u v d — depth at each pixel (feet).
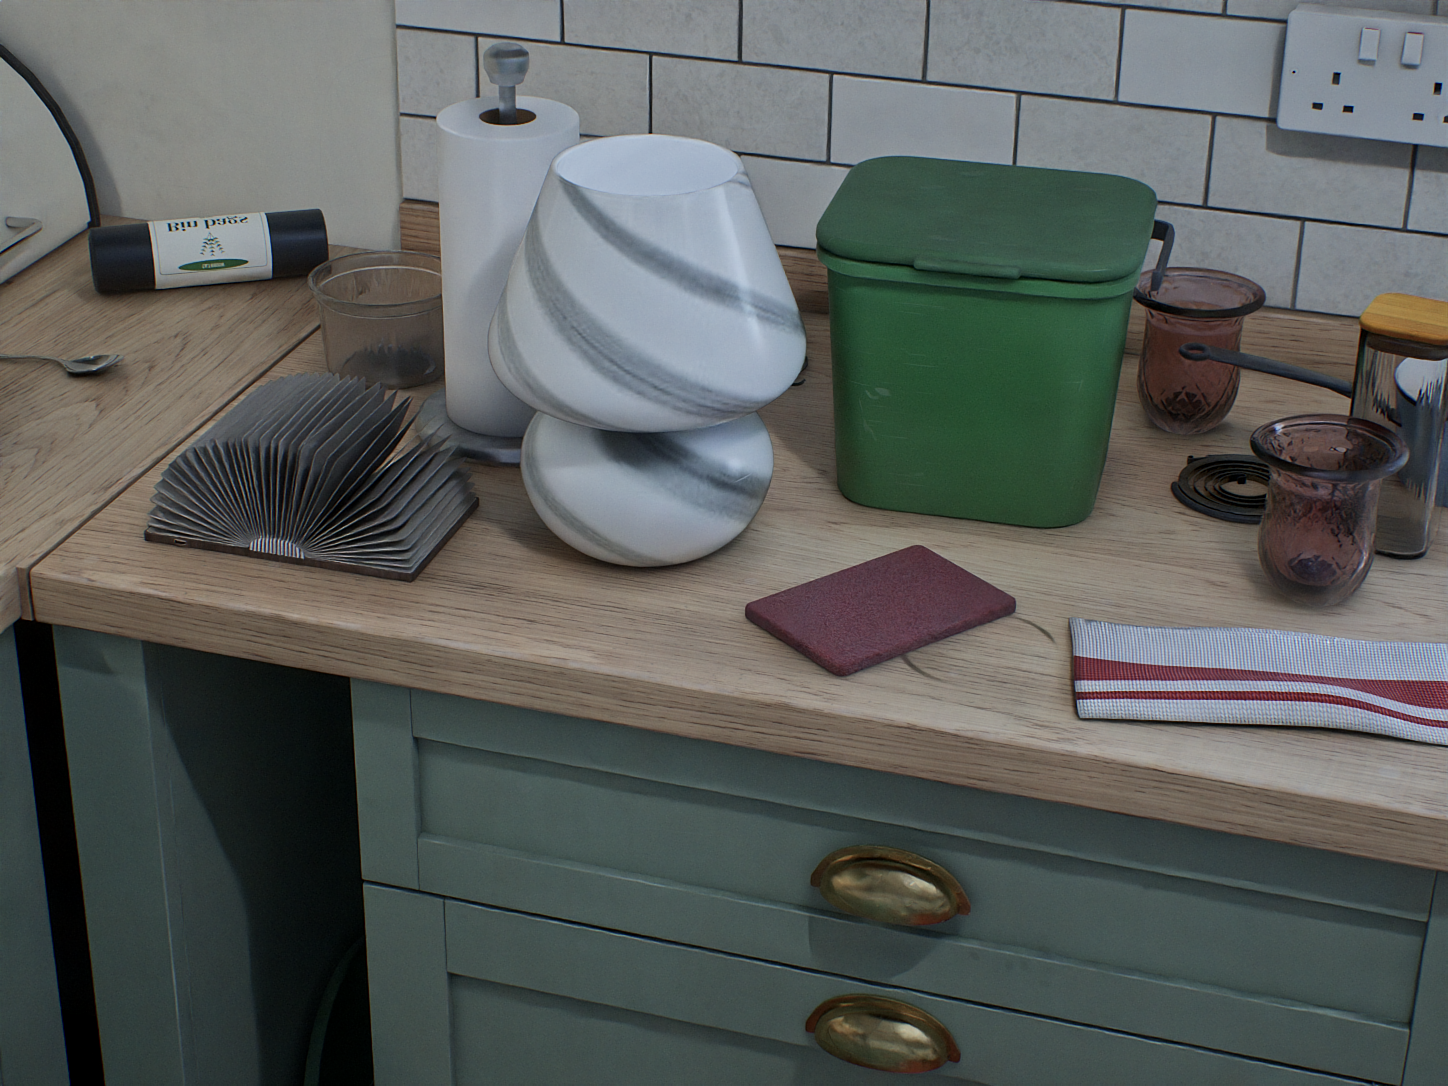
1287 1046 5.317
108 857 6.074
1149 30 6.479
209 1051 6.425
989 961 5.449
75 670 5.860
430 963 5.916
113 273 7.021
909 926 5.503
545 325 5.421
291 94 7.326
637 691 5.343
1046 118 6.656
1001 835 5.307
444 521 5.851
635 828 5.611
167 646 5.890
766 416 6.464
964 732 5.154
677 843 5.594
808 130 6.867
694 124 6.957
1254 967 5.290
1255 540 5.903
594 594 5.630
